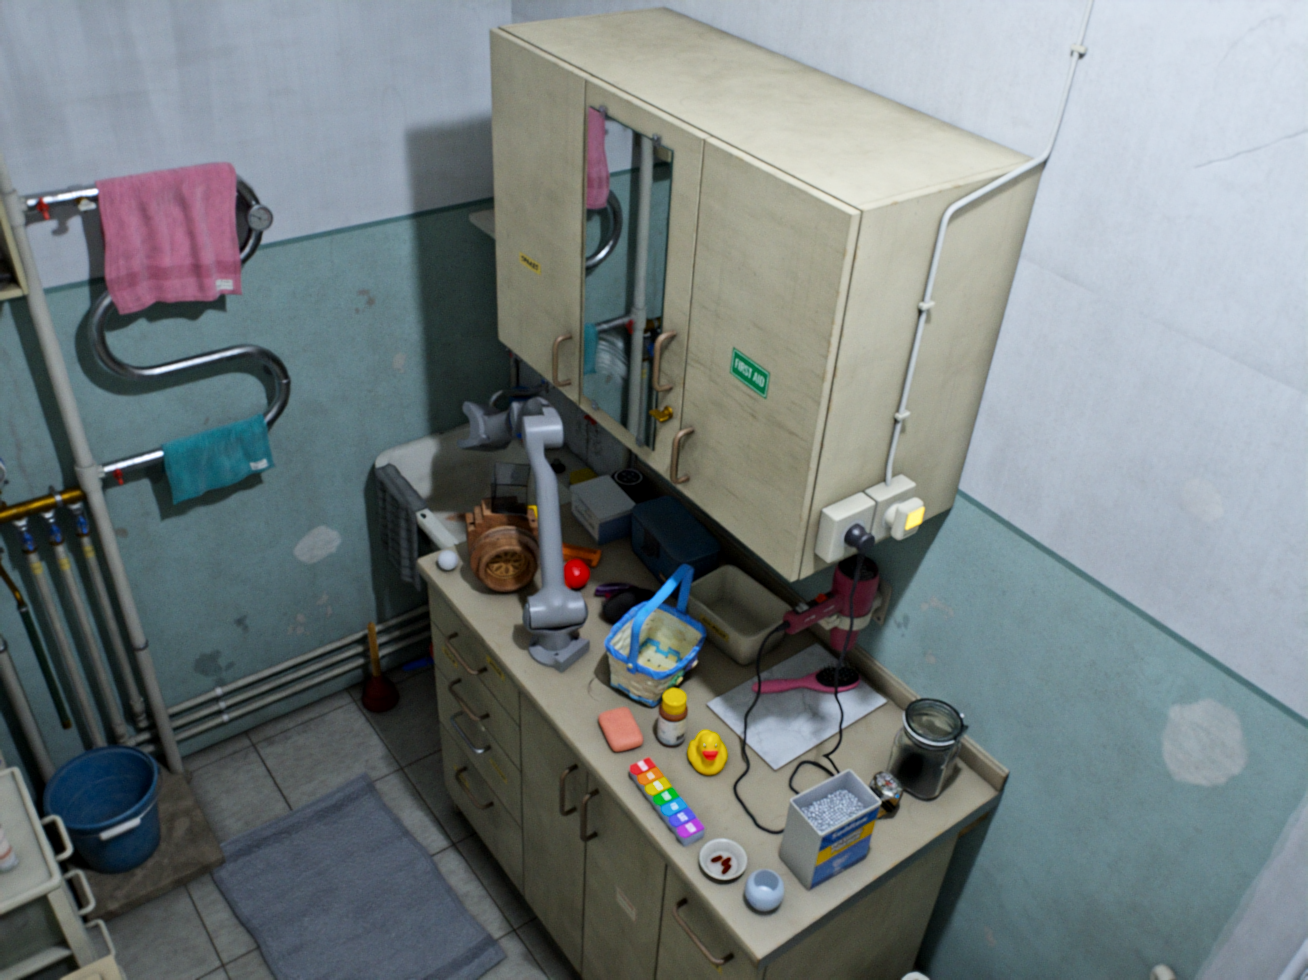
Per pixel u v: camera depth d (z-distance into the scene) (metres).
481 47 2.581
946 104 1.703
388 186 2.617
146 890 2.743
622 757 2.088
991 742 2.076
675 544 2.408
